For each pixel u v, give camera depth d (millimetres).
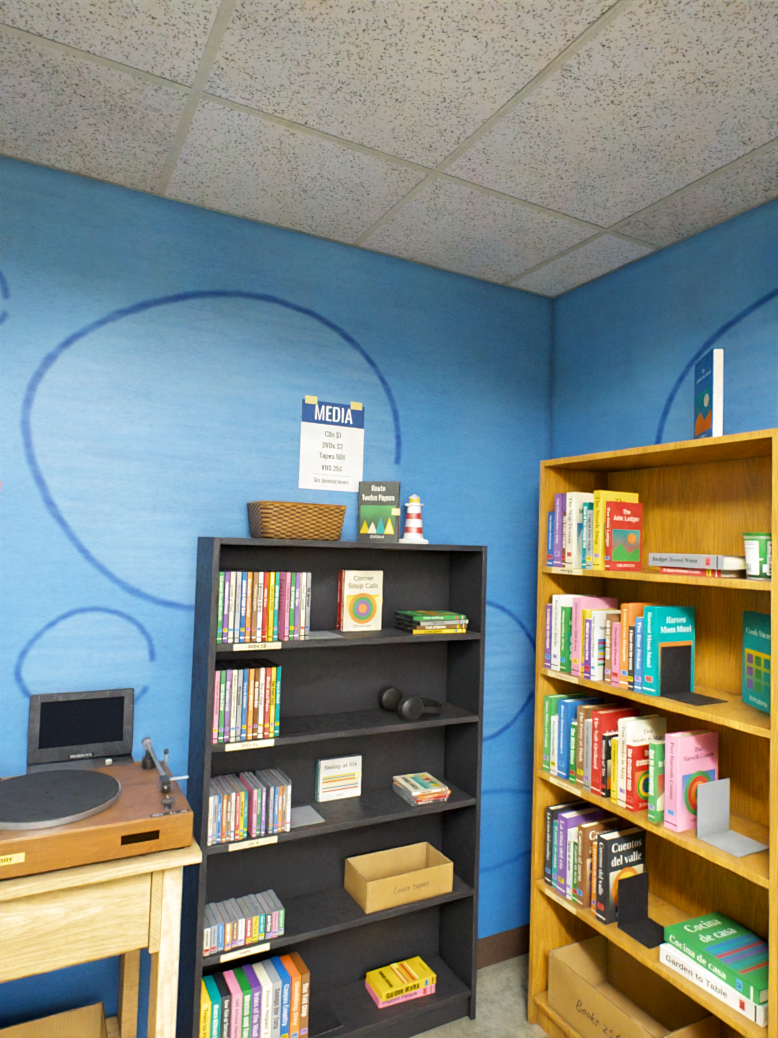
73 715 1708
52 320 1735
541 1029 2024
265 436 1997
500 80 1362
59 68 1369
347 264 2138
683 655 1772
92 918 1230
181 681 1865
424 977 2034
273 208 1922
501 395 2415
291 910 1920
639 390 2151
